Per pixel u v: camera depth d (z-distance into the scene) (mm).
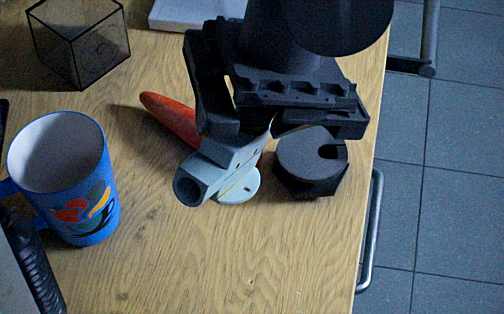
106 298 737
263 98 497
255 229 784
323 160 788
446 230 1836
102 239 767
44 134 739
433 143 1997
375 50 938
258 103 506
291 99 503
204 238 778
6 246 427
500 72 2153
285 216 794
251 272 754
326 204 802
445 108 2070
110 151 846
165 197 809
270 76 508
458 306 1713
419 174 1937
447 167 1950
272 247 771
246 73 505
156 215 795
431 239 1821
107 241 776
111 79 911
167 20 946
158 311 729
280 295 739
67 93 898
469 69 2159
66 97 894
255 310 730
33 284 616
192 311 729
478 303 1716
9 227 576
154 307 732
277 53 506
